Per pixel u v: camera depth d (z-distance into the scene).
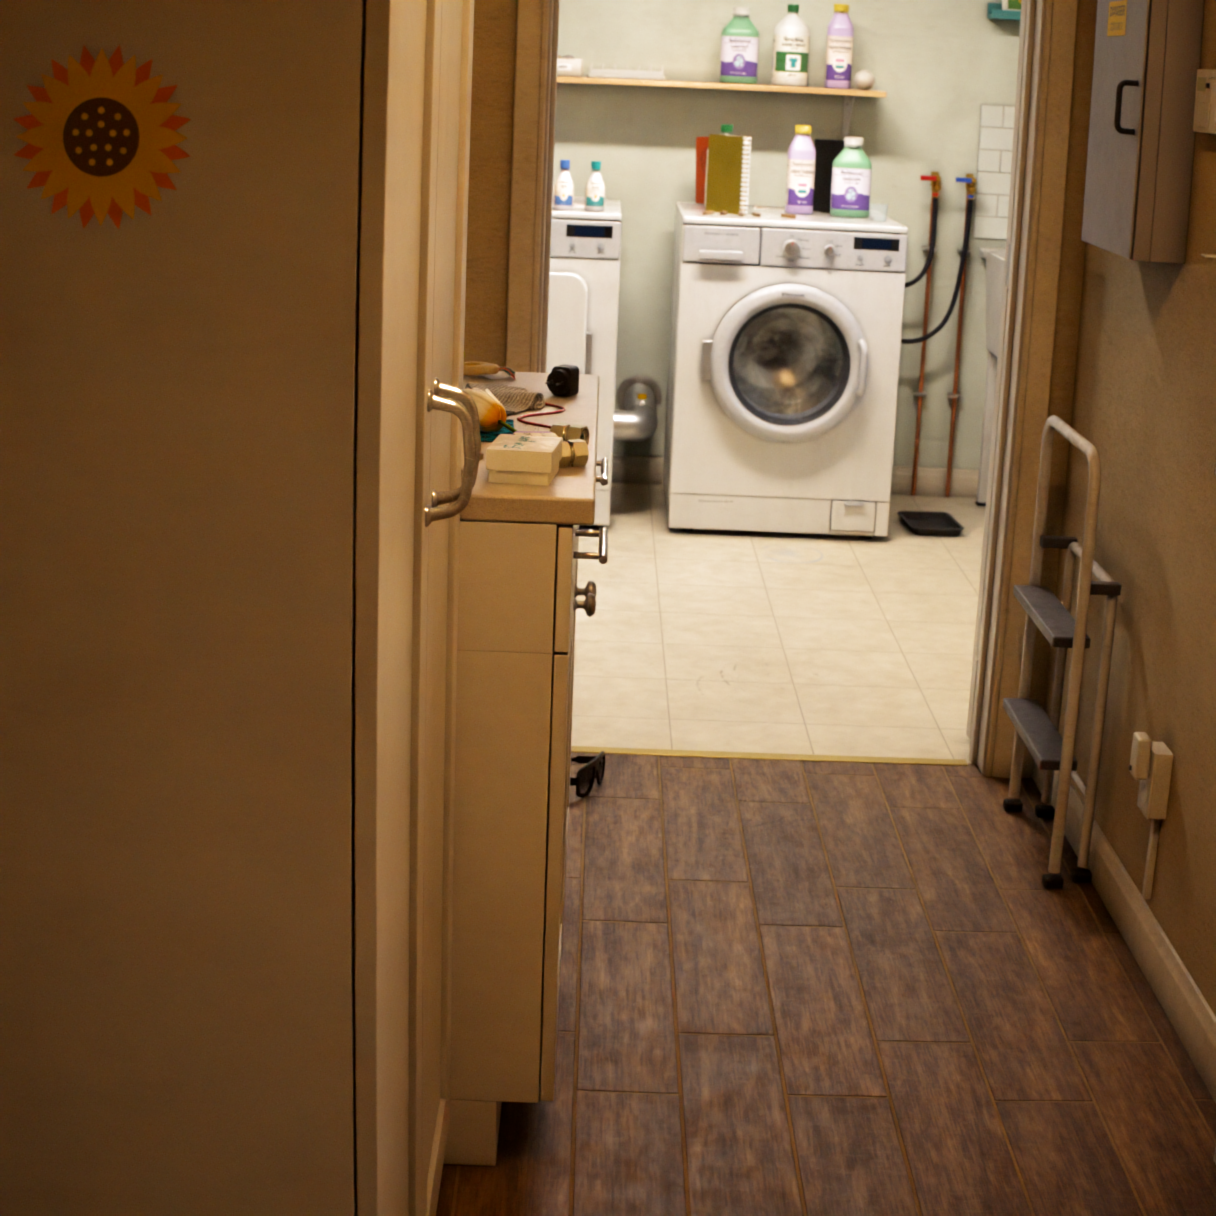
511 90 3.940
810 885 3.676
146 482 1.509
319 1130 1.646
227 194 1.455
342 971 1.609
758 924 3.502
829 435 6.290
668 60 6.766
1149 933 3.325
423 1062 2.141
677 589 5.710
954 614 5.565
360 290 1.475
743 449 6.301
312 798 1.572
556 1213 2.574
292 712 1.554
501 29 3.910
